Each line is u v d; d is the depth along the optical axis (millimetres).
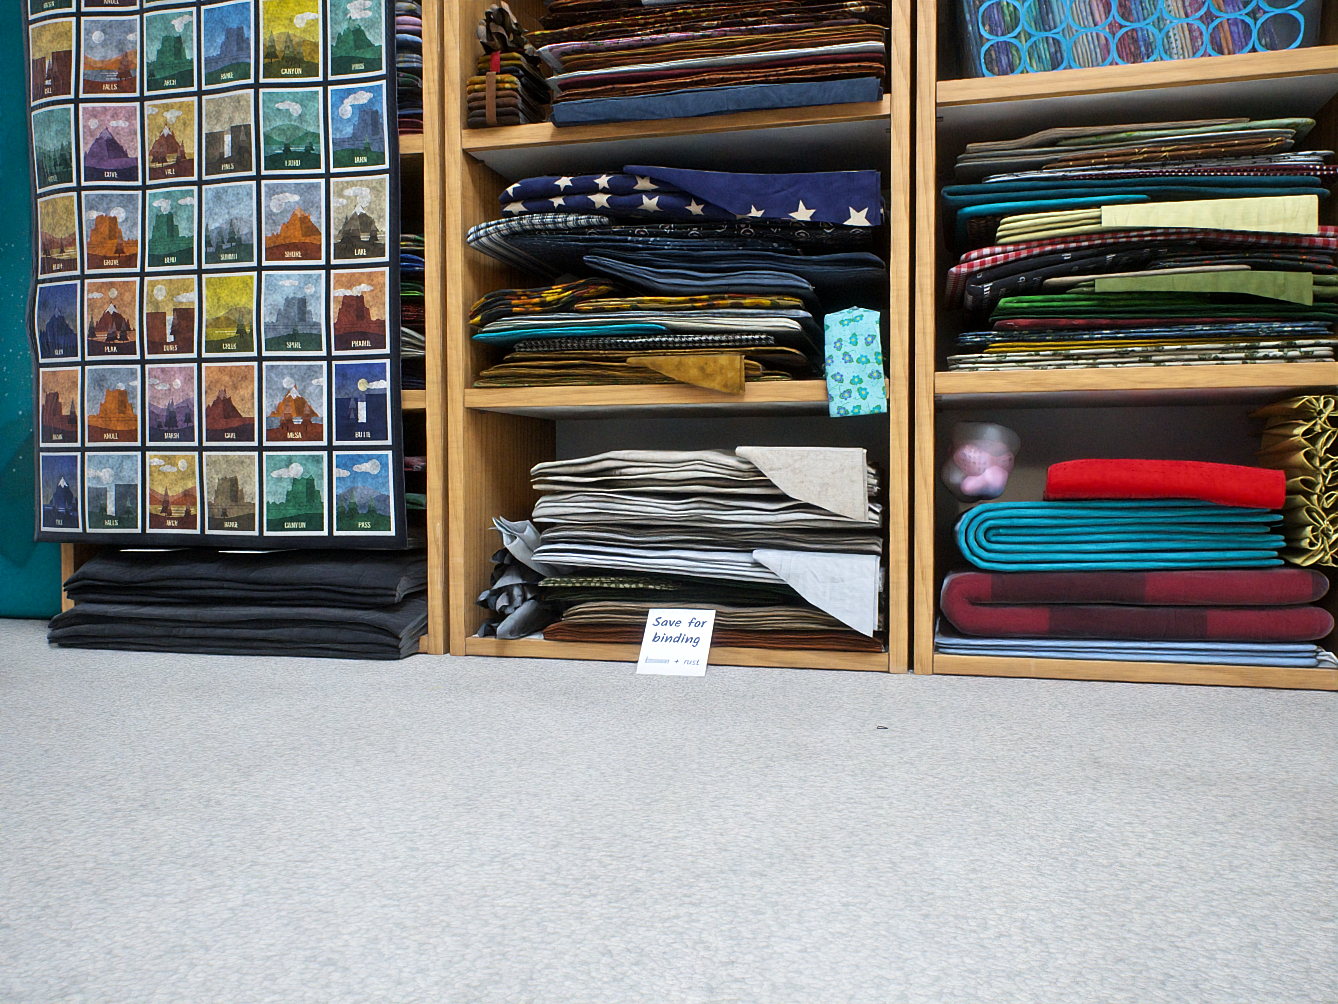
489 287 1371
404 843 641
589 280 1261
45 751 861
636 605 1242
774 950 495
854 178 1163
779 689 1098
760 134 1239
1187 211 1099
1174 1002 447
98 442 1375
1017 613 1159
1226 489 1079
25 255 1692
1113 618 1133
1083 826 669
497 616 1399
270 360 1316
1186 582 1116
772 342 1208
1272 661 1094
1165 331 1130
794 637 1202
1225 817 687
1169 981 465
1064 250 1158
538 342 1275
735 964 481
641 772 792
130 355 1367
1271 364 1088
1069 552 1169
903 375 1173
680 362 1216
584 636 1266
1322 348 1089
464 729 928
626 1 1244
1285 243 1103
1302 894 562
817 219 1174
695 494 1351
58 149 1374
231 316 1326
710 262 1226
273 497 1318
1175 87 1118
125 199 1368
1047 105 1169
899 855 618
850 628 1182
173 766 814
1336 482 1088
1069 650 1144
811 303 1303
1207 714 981
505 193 1264
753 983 463
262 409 1319
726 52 1203
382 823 678
